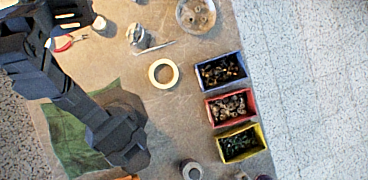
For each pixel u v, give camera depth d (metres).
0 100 1.737
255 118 1.248
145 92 1.119
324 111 2.342
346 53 2.368
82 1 0.480
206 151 1.197
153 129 1.135
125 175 1.116
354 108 2.418
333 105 2.361
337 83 2.360
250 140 1.226
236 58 1.179
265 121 2.207
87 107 0.558
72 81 0.502
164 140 1.149
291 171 2.290
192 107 1.171
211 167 1.207
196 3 1.141
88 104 0.555
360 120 2.440
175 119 1.156
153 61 1.121
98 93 1.073
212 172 1.209
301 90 2.276
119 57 1.087
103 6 1.063
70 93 0.506
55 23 0.500
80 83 1.056
